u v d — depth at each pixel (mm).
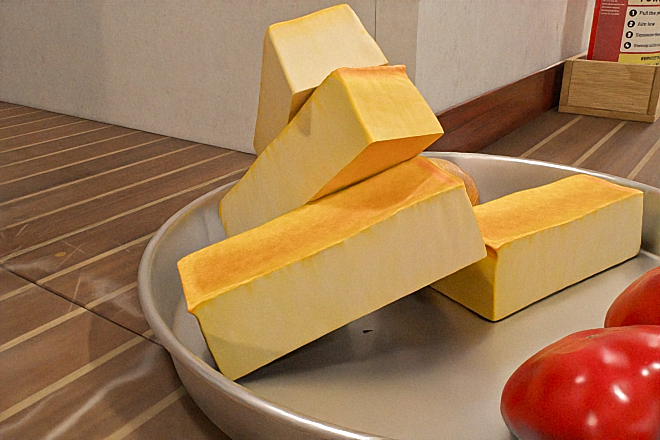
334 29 405
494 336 403
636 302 347
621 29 931
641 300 344
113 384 364
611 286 464
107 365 381
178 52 823
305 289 357
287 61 390
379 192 394
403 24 619
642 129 900
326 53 396
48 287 476
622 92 943
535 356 306
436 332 409
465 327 414
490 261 408
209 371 287
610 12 935
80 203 644
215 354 351
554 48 986
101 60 927
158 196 661
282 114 425
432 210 367
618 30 934
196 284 361
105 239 558
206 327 344
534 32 892
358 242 359
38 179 718
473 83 753
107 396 354
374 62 397
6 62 1088
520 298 429
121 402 349
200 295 348
